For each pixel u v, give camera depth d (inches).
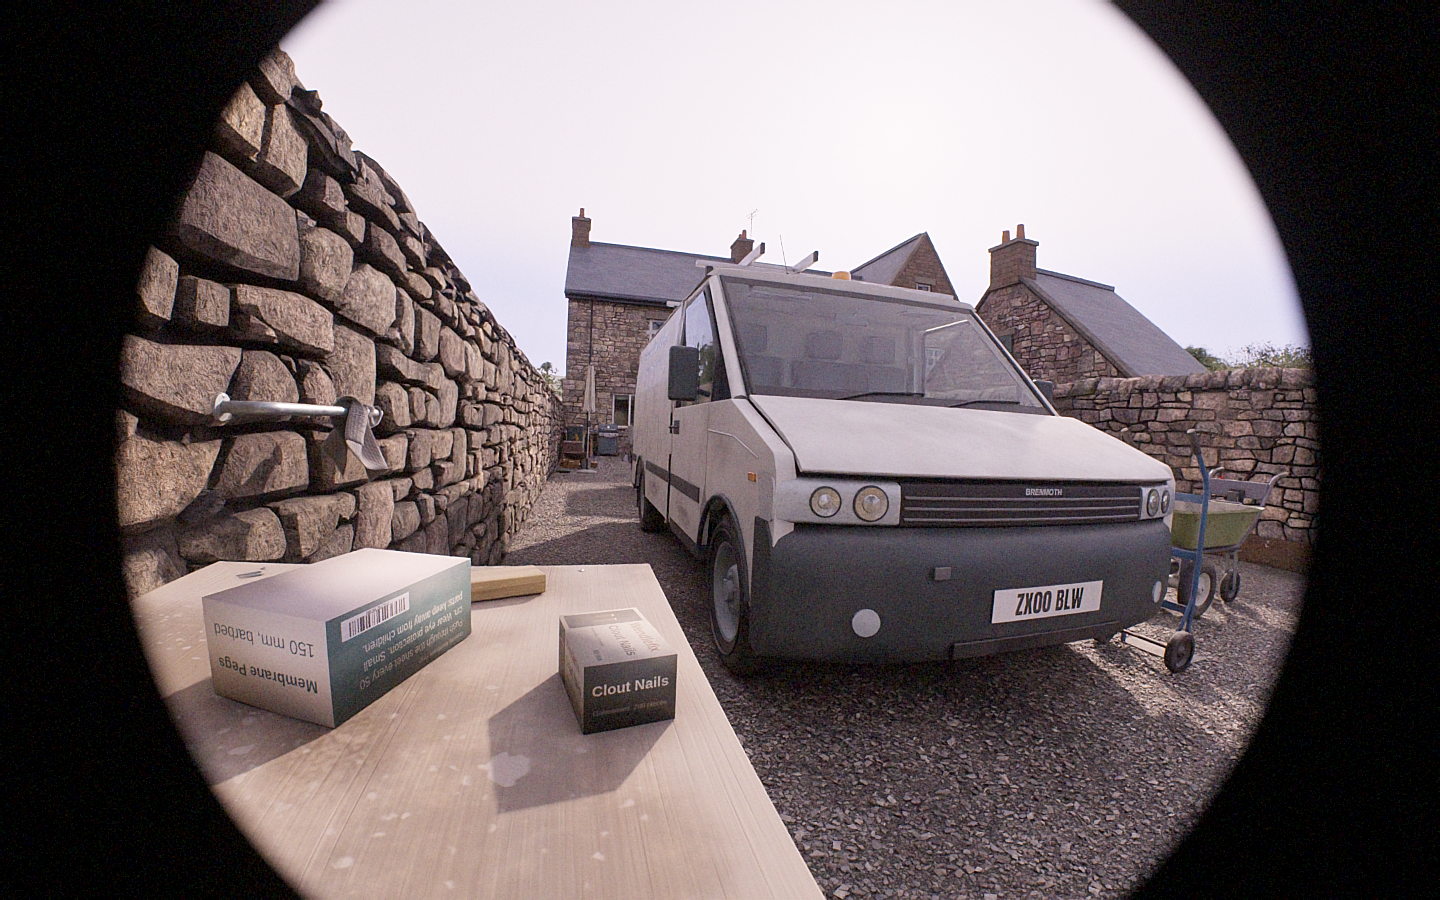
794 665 90.69
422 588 15.26
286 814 8.36
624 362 707.97
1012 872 43.87
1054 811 52.27
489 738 12.05
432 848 8.37
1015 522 68.65
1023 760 62.31
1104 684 82.58
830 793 57.02
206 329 26.81
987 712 74.99
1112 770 58.57
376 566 16.18
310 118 33.42
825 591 63.08
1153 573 75.83
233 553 28.80
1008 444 76.41
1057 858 44.90
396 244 55.25
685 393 97.00
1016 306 539.42
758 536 68.91
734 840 9.28
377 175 52.30
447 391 85.70
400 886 7.36
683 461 121.49
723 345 97.94
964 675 88.00
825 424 74.36
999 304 562.67
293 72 29.11
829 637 63.34
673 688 13.52
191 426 26.33
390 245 52.98
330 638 11.52
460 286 89.78
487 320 114.73
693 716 13.75
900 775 60.01
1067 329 476.22
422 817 9.12
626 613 16.27
